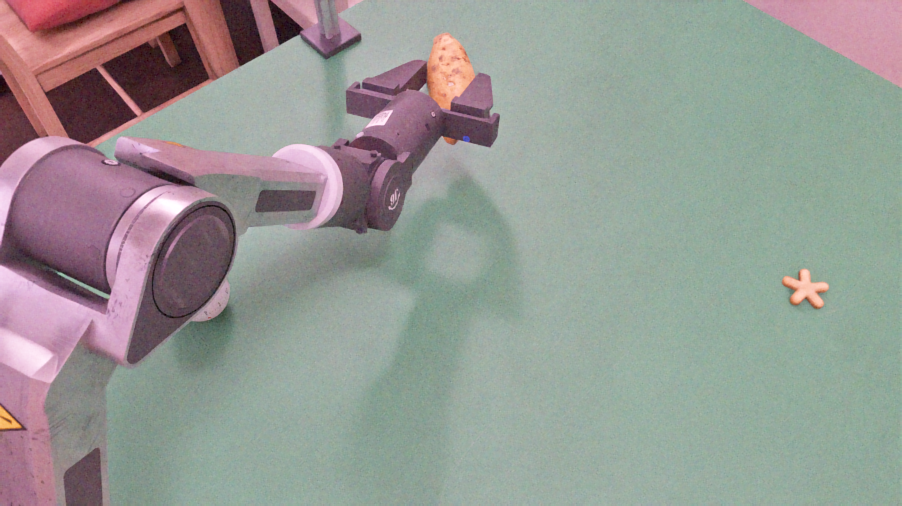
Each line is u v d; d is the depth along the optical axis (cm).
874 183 77.2
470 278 70.8
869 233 73.4
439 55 70.4
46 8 138.7
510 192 77.1
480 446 60.9
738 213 75.1
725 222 74.4
